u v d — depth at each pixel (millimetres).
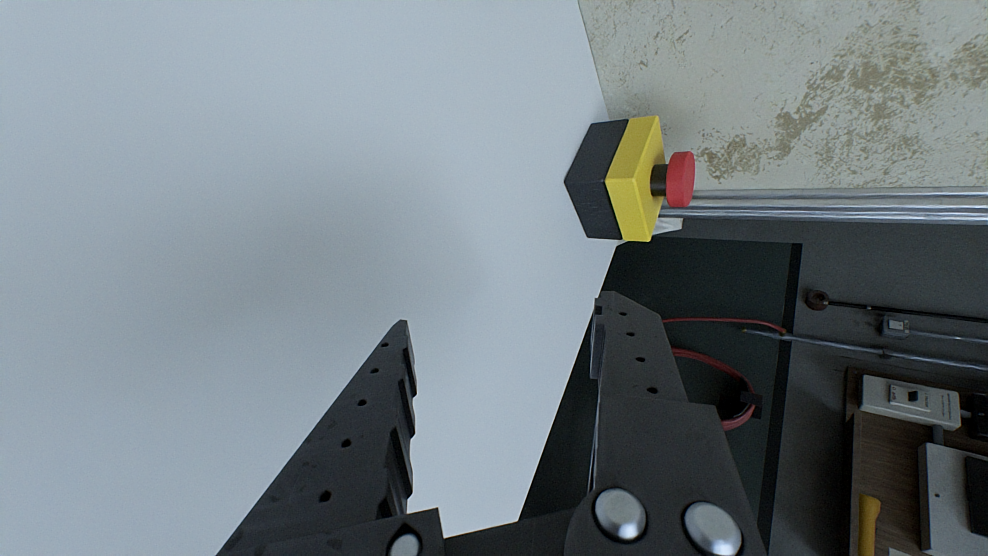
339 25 139
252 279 126
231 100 115
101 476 102
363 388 81
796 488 1273
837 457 1273
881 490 1175
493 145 219
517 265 253
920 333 1351
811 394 1398
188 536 119
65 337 94
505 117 225
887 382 1267
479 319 227
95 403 99
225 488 126
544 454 1677
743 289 1715
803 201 323
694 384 1581
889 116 261
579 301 342
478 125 207
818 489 1249
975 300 1351
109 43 94
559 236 297
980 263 1405
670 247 1997
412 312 184
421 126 175
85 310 96
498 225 231
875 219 305
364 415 74
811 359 1458
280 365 136
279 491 60
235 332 123
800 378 1439
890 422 1252
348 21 142
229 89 115
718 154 335
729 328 1647
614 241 397
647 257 2021
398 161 167
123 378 103
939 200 279
